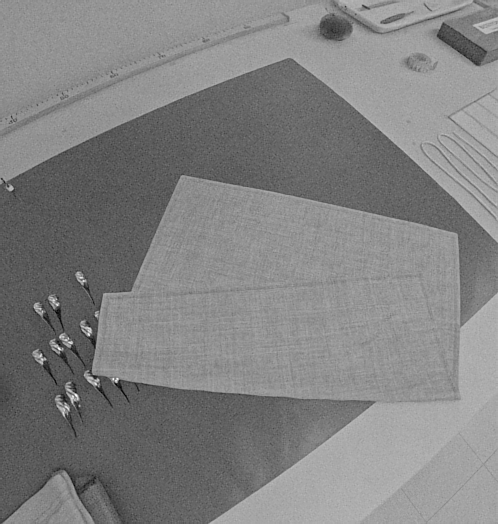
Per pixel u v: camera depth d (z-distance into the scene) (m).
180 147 0.515
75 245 0.435
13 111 0.570
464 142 0.542
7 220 0.453
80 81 0.606
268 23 0.678
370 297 0.409
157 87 0.585
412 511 1.021
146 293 0.406
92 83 0.577
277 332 0.387
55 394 0.351
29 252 0.429
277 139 0.526
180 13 0.613
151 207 0.464
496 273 0.429
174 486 0.315
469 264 0.434
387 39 0.682
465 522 1.003
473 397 0.358
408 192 0.486
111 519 0.283
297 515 0.306
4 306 0.395
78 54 0.564
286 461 0.329
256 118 0.546
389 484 0.319
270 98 0.572
